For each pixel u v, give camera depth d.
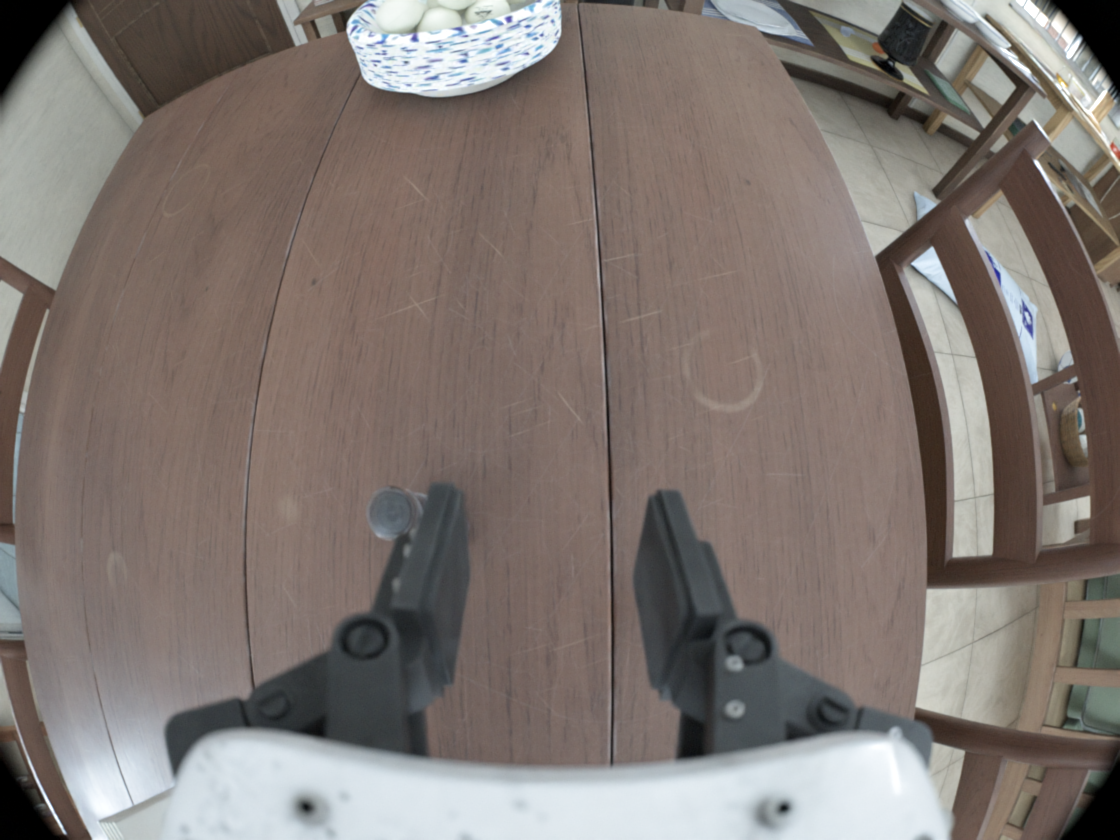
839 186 0.295
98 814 0.138
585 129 0.299
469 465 0.241
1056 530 0.940
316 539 0.230
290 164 0.296
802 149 0.303
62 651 0.192
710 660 0.072
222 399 0.249
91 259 0.287
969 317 0.328
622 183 0.286
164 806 0.122
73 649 0.195
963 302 0.332
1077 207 1.243
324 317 0.261
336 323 0.260
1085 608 0.508
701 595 0.079
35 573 0.207
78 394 0.250
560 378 0.253
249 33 0.991
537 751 0.206
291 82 0.331
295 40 1.110
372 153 0.295
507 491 0.238
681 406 0.250
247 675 0.209
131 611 0.211
